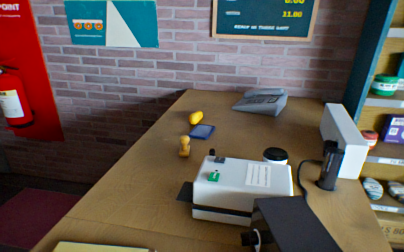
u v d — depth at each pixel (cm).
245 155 94.5
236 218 63.4
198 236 62.0
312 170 86.7
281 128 114.8
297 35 136.9
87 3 152.1
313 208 70.9
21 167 227.3
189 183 74.0
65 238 61.0
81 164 211.8
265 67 149.6
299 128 115.1
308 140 105.3
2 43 173.5
